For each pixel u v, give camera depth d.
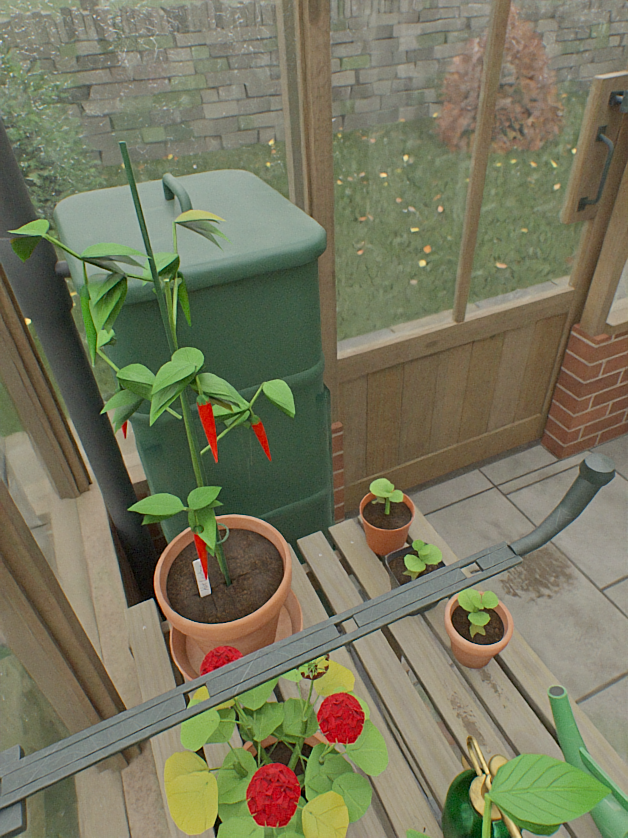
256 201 0.859
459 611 0.796
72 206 0.882
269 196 0.883
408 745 0.732
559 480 2.163
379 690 0.786
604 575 1.834
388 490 0.908
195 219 0.552
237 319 0.776
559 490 2.123
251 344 0.808
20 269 0.905
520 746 0.726
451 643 0.802
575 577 1.832
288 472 0.989
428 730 0.744
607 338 1.918
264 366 0.839
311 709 0.572
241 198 0.869
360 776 0.536
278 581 0.748
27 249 0.426
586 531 1.972
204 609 0.718
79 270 0.701
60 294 0.959
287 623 0.864
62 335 0.999
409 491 2.150
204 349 0.780
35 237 0.407
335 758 0.551
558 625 1.707
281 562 0.772
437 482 2.183
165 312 0.509
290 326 0.819
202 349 0.779
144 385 0.572
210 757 0.731
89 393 1.085
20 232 0.403
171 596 0.738
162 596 0.719
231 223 0.789
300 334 0.834
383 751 0.545
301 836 0.476
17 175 0.852
